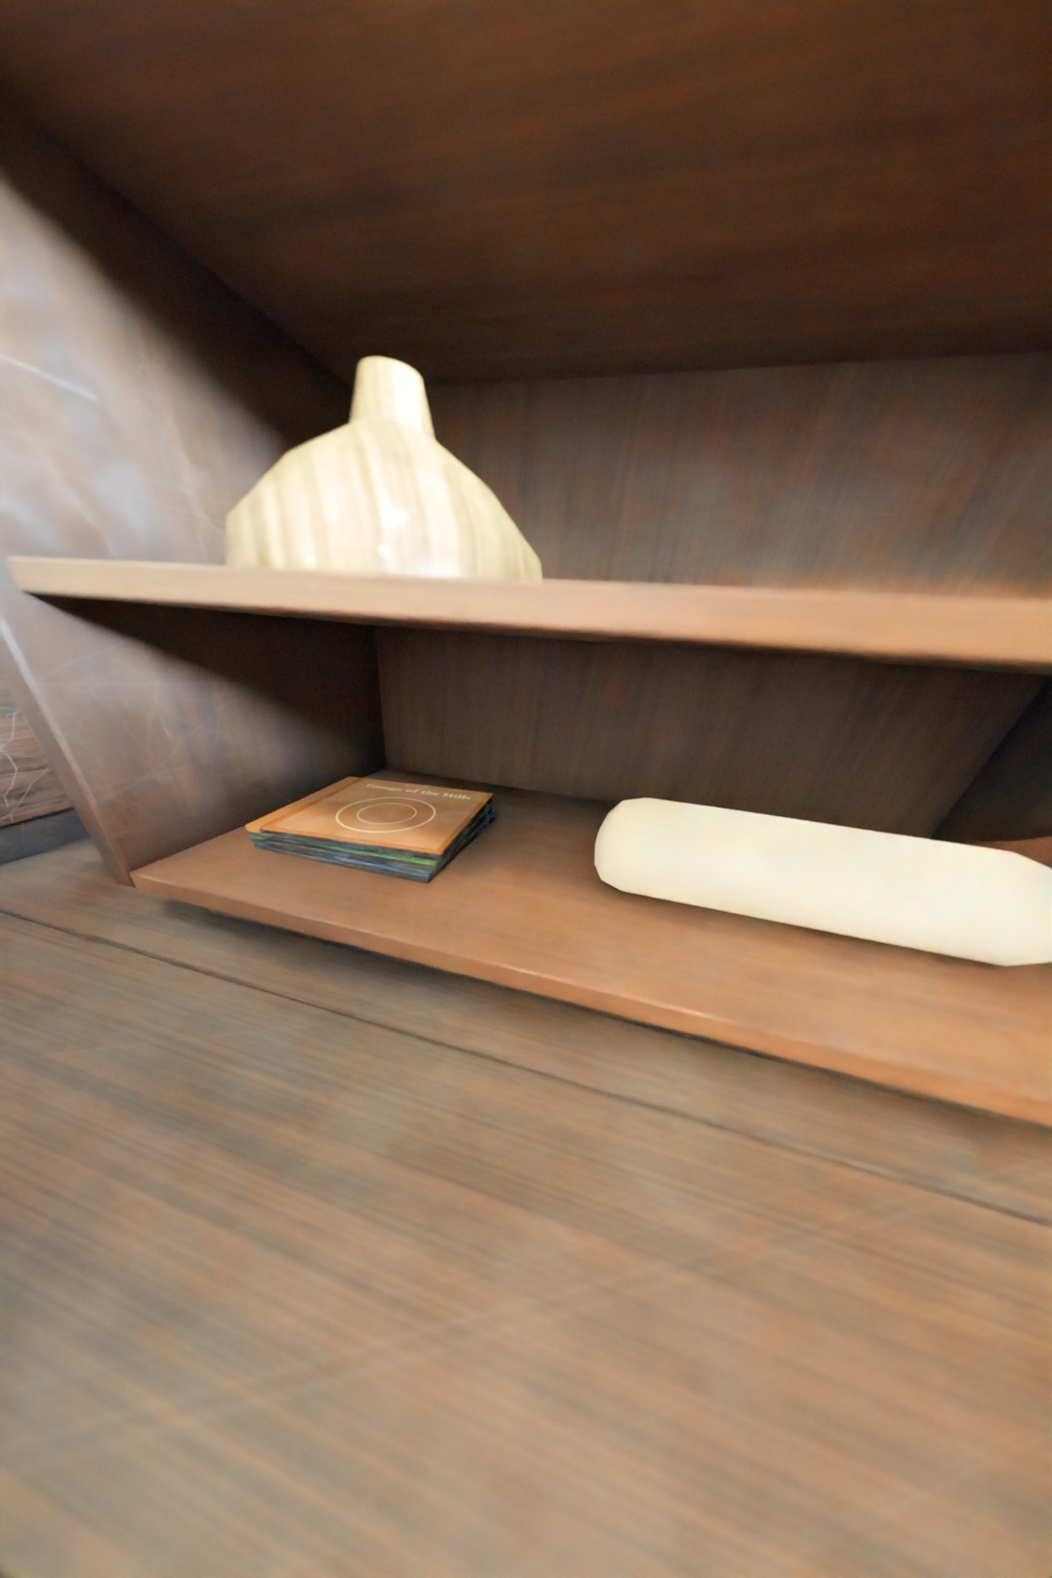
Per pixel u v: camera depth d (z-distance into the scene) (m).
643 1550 0.114
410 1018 0.265
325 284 0.235
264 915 0.252
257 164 0.176
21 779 0.363
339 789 0.368
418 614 0.151
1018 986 0.230
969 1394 0.142
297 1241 0.166
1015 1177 0.205
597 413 0.307
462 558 0.181
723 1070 0.247
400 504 0.169
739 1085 0.239
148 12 0.134
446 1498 0.118
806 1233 0.179
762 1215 0.184
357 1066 0.234
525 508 0.347
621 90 0.144
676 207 0.180
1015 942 0.212
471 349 0.279
